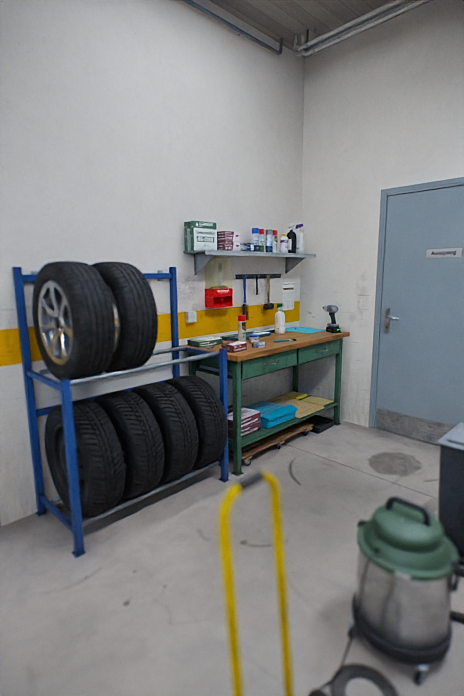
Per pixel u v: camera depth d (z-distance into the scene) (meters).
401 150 3.308
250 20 3.224
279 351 3.063
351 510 2.516
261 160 3.569
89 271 2.055
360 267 3.693
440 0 2.976
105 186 2.599
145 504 2.609
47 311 2.291
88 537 2.289
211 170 3.189
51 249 2.412
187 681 1.475
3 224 2.219
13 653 1.593
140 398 2.445
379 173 3.459
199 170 3.107
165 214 2.940
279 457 3.247
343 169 3.684
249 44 3.309
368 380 3.786
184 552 2.156
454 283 3.164
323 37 3.257
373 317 3.669
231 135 3.291
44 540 2.268
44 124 2.303
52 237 2.407
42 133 2.301
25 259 2.318
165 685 1.462
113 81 2.553
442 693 1.422
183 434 2.456
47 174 2.346
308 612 1.767
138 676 1.496
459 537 2.067
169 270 3.011
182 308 3.152
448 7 2.947
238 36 3.218
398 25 3.199
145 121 2.741
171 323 3.081
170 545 2.213
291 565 2.051
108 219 2.640
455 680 1.467
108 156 2.589
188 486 2.823
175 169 2.954
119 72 2.573
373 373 3.735
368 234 3.599
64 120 2.376
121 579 1.971
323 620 1.726
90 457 2.060
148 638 1.651
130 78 2.629
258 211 3.620
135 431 2.258
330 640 1.632
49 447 2.437
